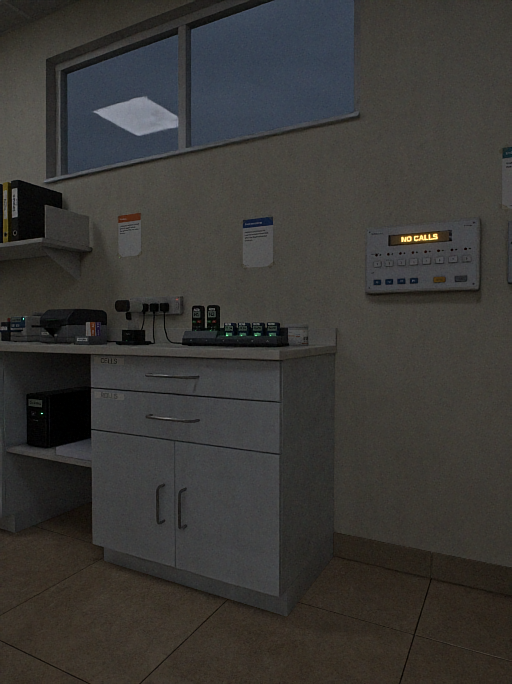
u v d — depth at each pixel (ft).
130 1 7.748
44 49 8.719
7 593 5.391
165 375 5.242
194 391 5.225
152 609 5.100
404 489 5.884
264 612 5.051
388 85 5.867
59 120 8.854
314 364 5.596
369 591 5.459
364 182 6.033
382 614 5.011
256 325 5.646
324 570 5.945
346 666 4.226
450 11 5.517
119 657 4.338
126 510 5.725
